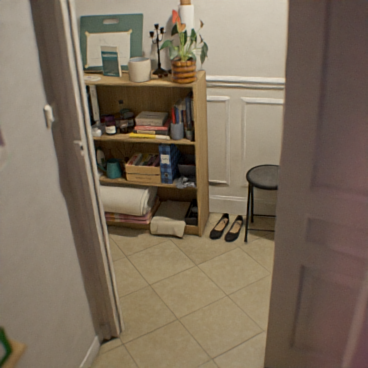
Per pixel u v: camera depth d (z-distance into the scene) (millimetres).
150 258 2905
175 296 2588
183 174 2993
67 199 1850
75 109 1701
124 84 2647
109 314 2256
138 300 2572
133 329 2378
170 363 2170
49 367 1775
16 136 1456
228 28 2663
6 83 1372
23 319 1570
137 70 2587
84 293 2076
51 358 1789
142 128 2818
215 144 3073
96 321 2236
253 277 2696
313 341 1875
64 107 1697
